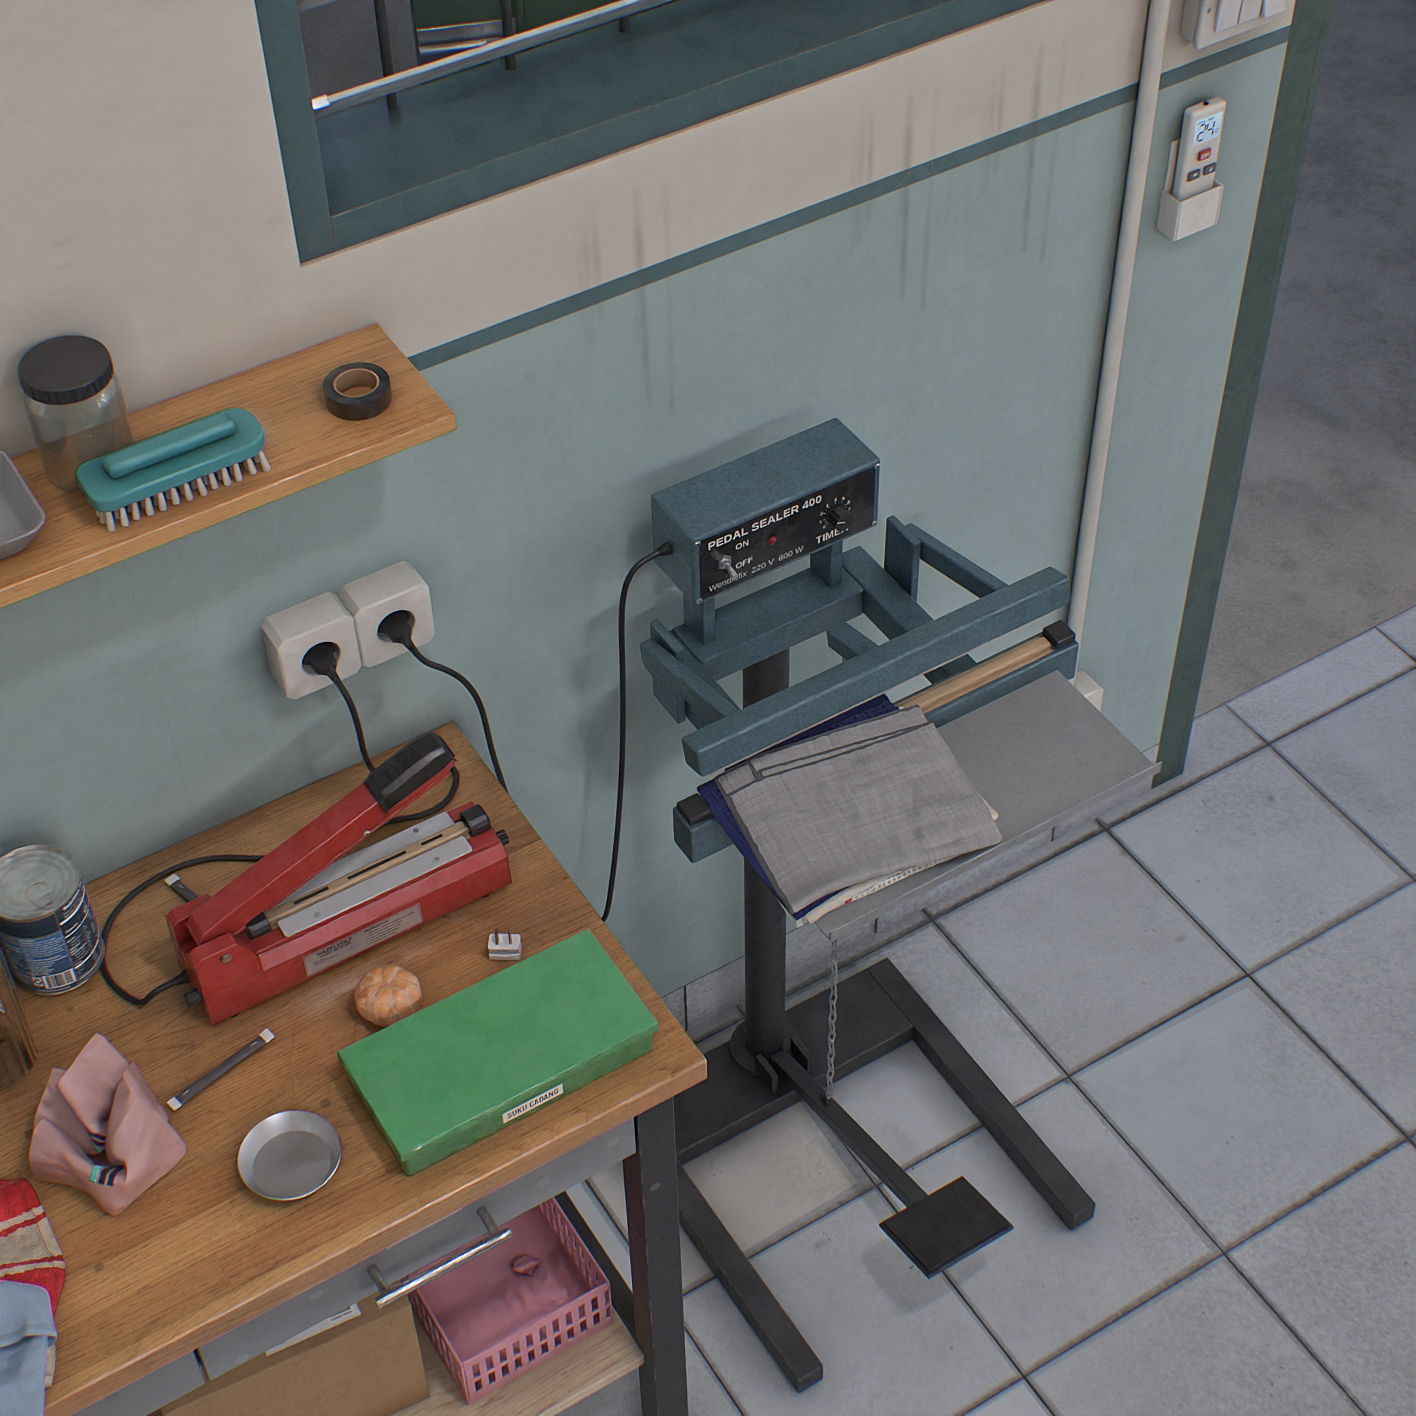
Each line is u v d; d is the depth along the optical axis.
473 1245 2.061
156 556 2.035
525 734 2.461
